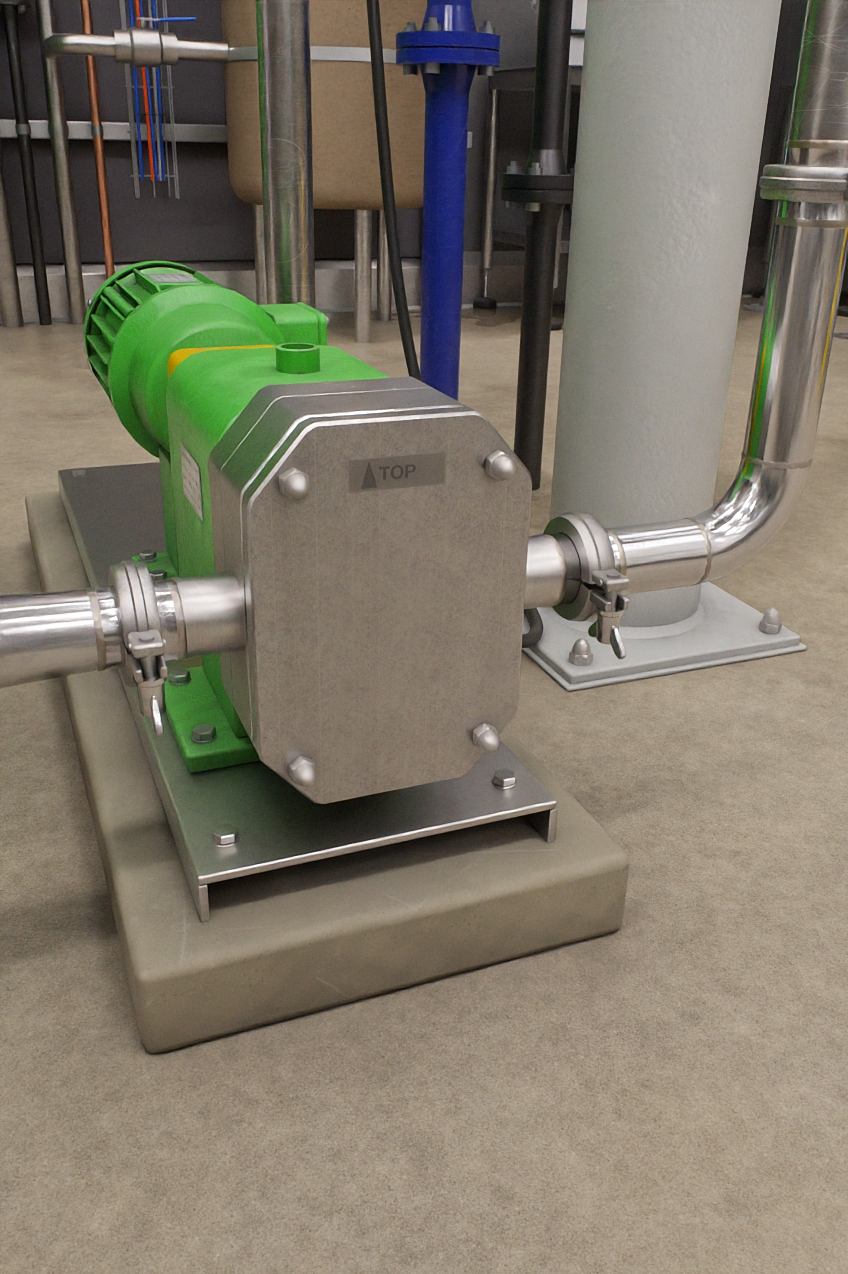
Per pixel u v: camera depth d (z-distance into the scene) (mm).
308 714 568
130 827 683
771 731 937
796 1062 599
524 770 699
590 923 677
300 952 599
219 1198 515
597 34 903
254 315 943
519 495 564
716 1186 527
